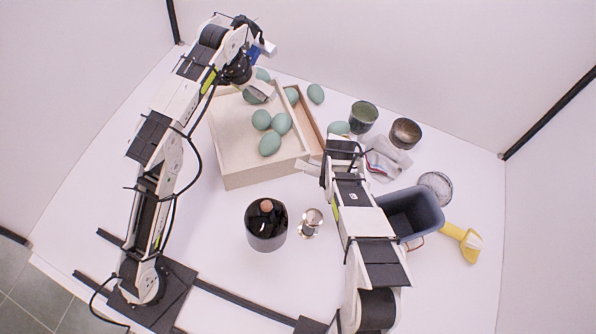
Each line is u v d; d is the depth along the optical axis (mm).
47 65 648
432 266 845
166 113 492
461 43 797
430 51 861
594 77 660
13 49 539
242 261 805
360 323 361
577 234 592
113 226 807
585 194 604
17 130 624
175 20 1094
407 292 803
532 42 692
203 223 844
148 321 664
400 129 1003
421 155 1035
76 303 1372
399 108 1097
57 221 789
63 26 645
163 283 691
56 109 735
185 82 507
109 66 885
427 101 1021
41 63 627
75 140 854
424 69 922
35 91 641
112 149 927
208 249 811
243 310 744
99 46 805
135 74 1031
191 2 1008
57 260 734
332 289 792
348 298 389
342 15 874
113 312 698
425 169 1008
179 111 493
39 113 679
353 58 992
